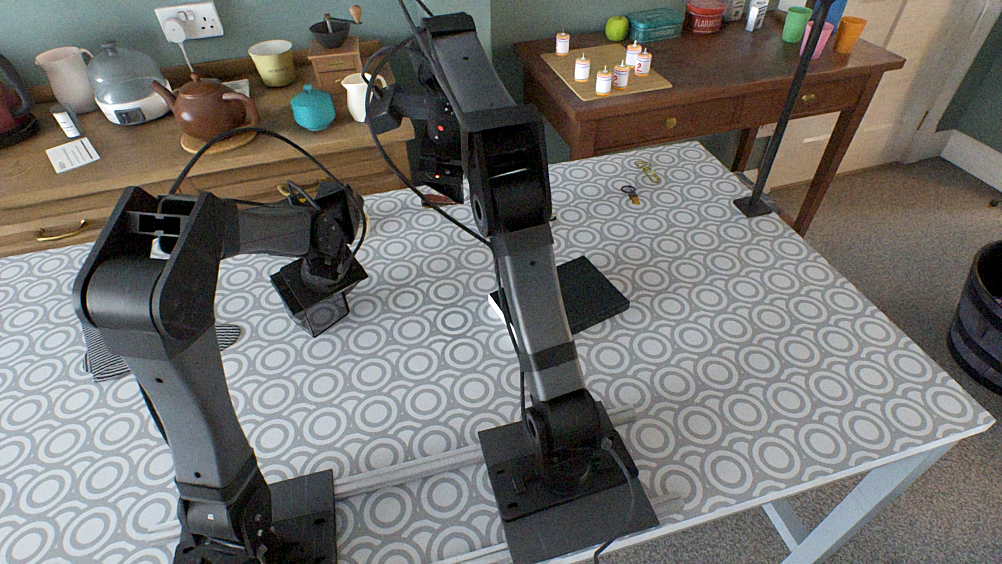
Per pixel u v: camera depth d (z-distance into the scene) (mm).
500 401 825
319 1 1527
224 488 517
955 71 2465
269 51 1507
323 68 1393
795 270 1025
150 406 503
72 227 1226
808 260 1046
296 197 779
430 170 808
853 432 773
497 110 551
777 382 840
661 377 851
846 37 1609
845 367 857
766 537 1448
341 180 1357
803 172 2640
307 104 1239
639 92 1462
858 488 1005
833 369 855
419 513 701
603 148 1542
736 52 1659
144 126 1336
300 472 746
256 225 529
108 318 412
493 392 837
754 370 857
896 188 2633
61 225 1216
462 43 643
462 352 896
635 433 780
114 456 768
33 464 760
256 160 1231
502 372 865
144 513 707
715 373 855
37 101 1446
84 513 707
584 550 664
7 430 801
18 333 945
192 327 440
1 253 1215
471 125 535
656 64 1600
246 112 1269
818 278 1008
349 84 1256
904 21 2201
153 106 1327
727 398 820
